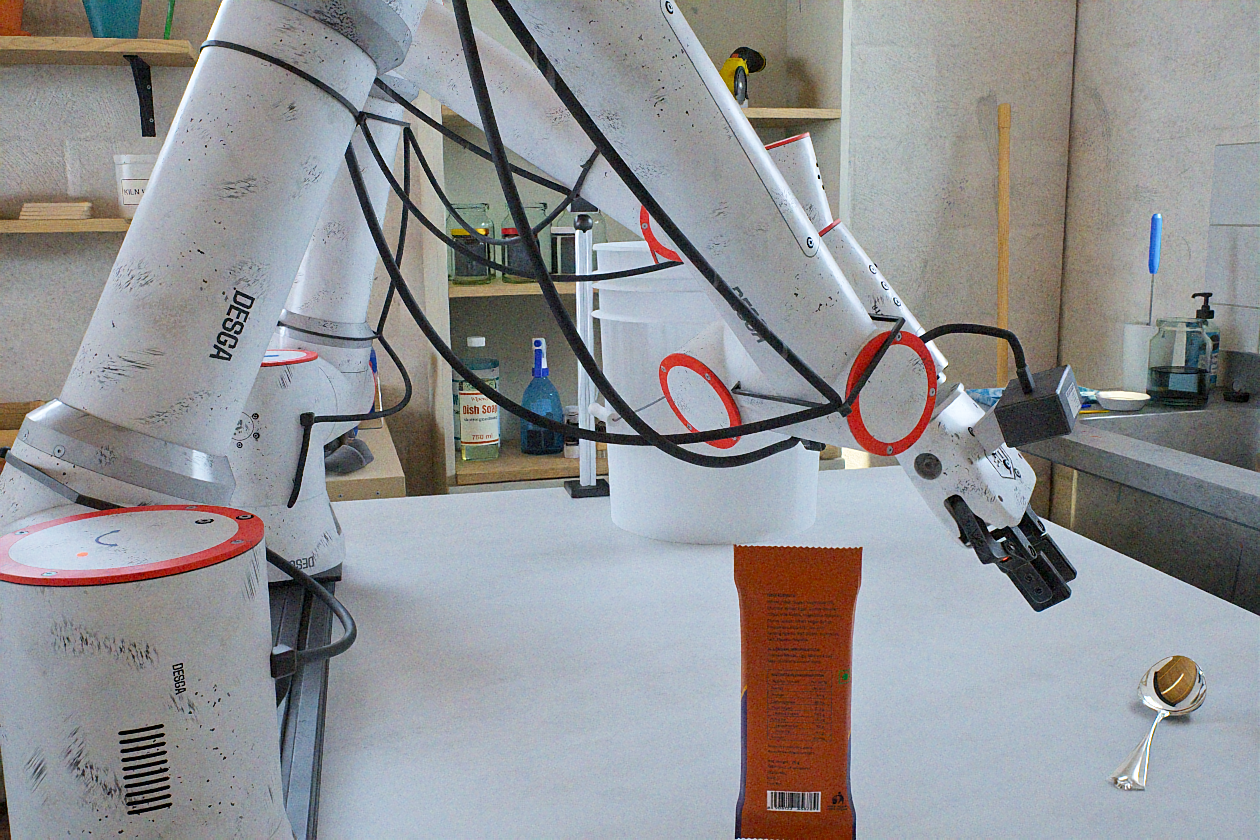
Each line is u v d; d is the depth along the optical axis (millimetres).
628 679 1000
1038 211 2709
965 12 2577
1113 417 1965
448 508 1581
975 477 833
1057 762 842
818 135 2337
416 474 2438
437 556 1362
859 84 2543
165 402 609
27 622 465
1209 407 2041
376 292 2351
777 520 1411
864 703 946
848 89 2229
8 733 485
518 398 2444
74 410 604
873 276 857
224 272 617
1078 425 1890
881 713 927
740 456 707
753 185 644
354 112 658
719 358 797
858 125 2557
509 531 1464
